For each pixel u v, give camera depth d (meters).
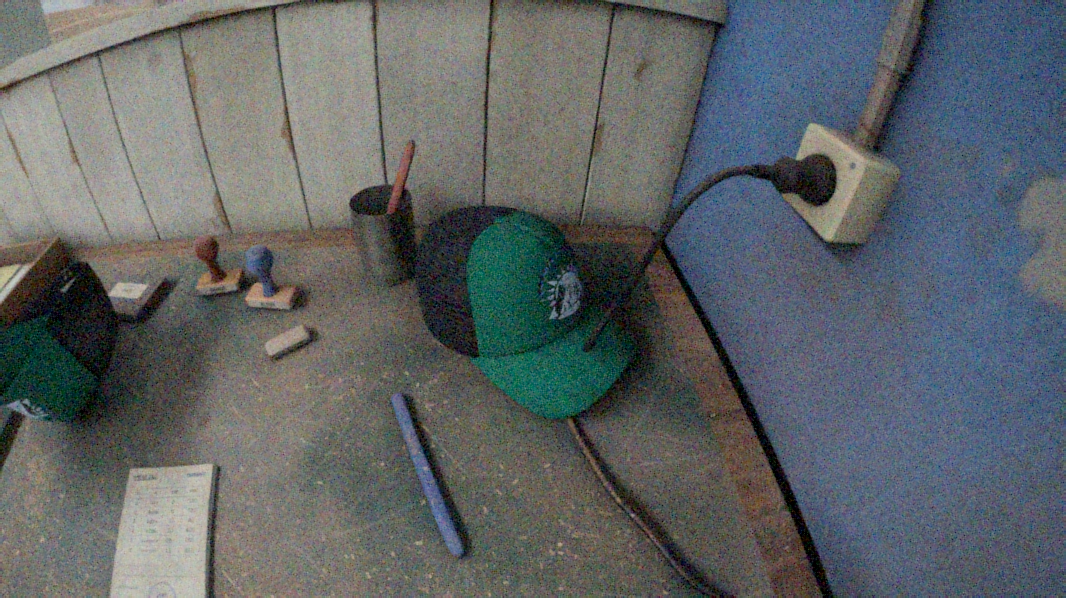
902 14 0.193
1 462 0.224
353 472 0.330
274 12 0.384
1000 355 0.171
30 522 0.199
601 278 0.555
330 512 0.300
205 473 0.294
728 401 0.423
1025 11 0.118
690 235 0.595
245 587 0.238
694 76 0.512
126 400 0.330
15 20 0.434
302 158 0.514
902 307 0.255
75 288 0.279
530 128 0.541
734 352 0.491
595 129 0.558
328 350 0.425
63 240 0.487
